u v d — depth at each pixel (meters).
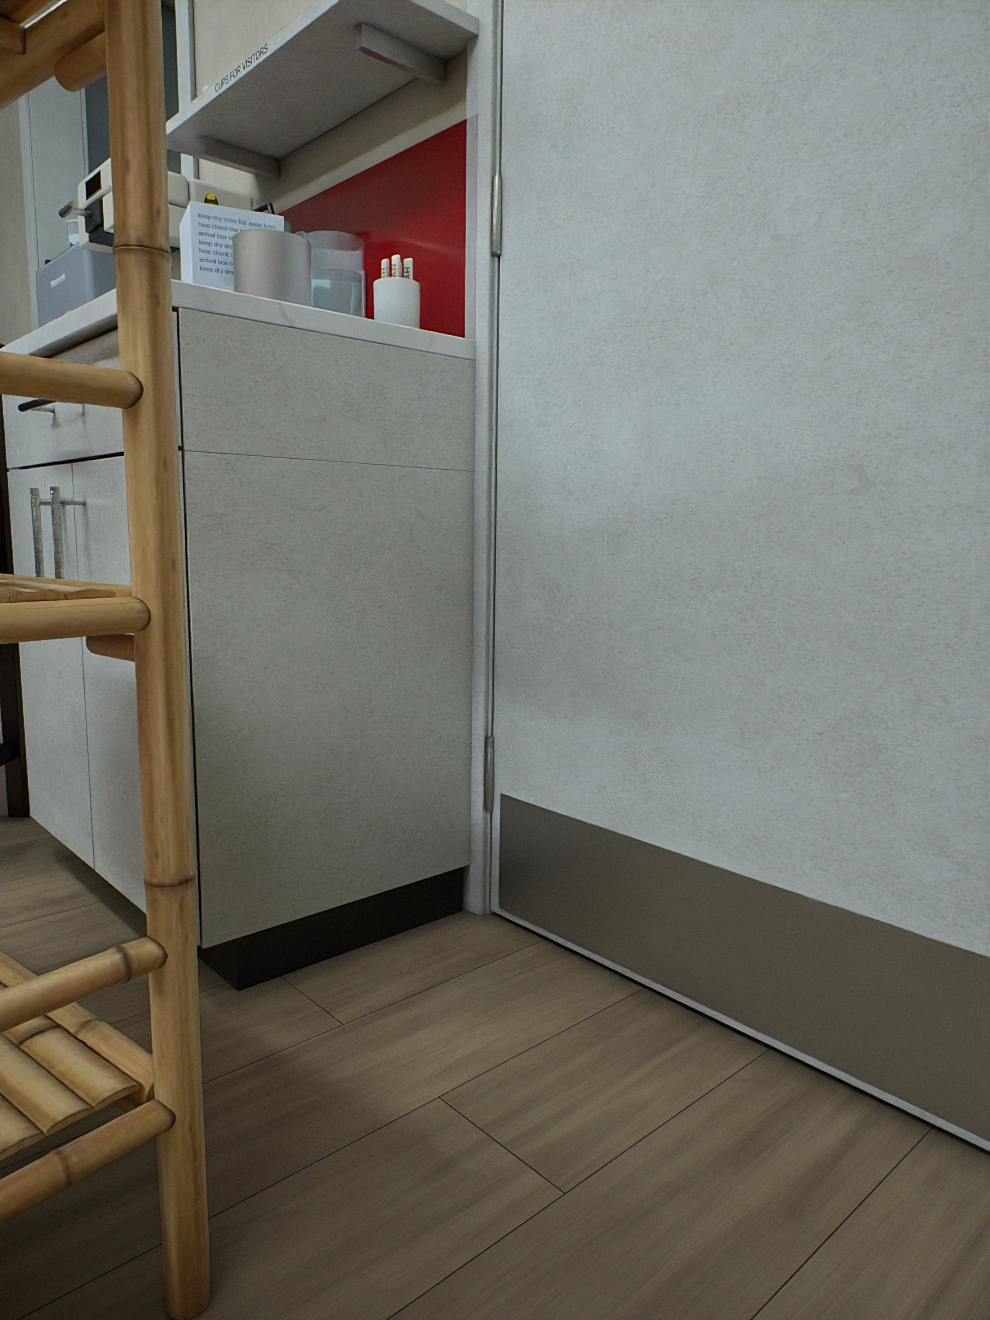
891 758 0.923
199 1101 0.682
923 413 0.869
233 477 1.085
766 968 1.057
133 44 0.558
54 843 1.723
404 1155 0.881
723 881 1.091
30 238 2.772
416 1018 1.127
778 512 0.993
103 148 3.520
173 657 0.621
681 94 1.036
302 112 1.490
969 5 0.807
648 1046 1.073
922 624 0.888
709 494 1.057
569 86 1.158
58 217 2.803
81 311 1.137
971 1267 0.756
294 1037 1.081
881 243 0.884
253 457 1.099
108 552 1.200
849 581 0.939
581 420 1.194
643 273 1.098
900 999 0.938
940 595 0.873
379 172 1.444
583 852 1.263
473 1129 0.920
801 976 1.023
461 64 1.298
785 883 1.029
